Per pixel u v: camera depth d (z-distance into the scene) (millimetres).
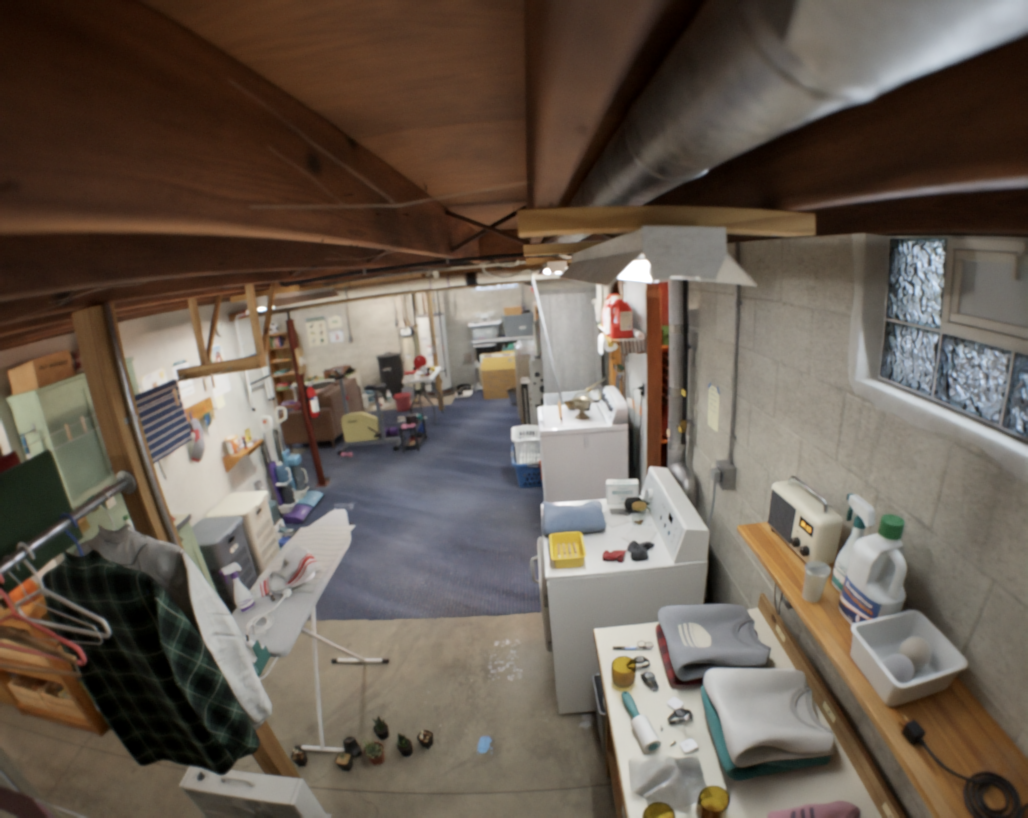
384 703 2468
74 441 1902
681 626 1569
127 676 1001
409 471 5624
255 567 3580
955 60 297
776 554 1267
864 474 1122
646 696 1412
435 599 3363
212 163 426
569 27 149
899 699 729
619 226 714
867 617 915
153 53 293
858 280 1052
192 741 1086
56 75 197
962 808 521
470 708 2444
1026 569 620
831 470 1280
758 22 250
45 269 498
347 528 2522
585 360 5429
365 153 952
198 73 367
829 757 1065
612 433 3859
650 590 2091
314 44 452
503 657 2811
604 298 4615
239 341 3902
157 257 771
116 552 1027
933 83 335
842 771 1057
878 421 1048
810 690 1273
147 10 266
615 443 3890
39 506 1128
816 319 1279
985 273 723
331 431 6424
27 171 198
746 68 302
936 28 178
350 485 5331
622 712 1362
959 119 320
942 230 758
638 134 599
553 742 2220
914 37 191
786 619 1583
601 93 226
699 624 1576
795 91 292
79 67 216
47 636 1763
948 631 811
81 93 227
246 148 491
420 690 2566
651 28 503
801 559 1232
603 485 4019
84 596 896
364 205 964
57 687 2020
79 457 1934
